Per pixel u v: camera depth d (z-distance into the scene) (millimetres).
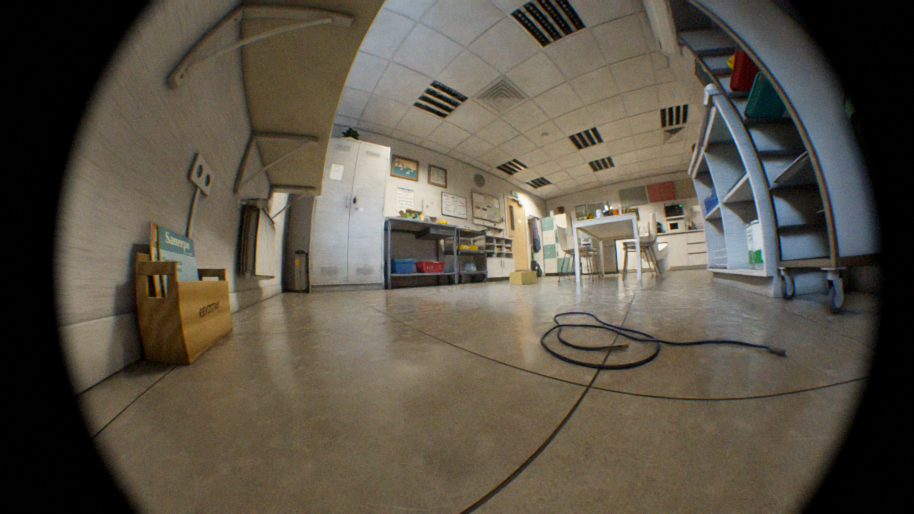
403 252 3033
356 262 2109
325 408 161
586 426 135
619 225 2220
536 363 304
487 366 310
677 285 939
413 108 2286
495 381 258
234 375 142
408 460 113
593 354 299
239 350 221
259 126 458
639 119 1974
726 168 428
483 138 3156
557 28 954
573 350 334
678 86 982
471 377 274
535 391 220
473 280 3681
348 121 2257
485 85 1940
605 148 3045
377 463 103
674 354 205
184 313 102
